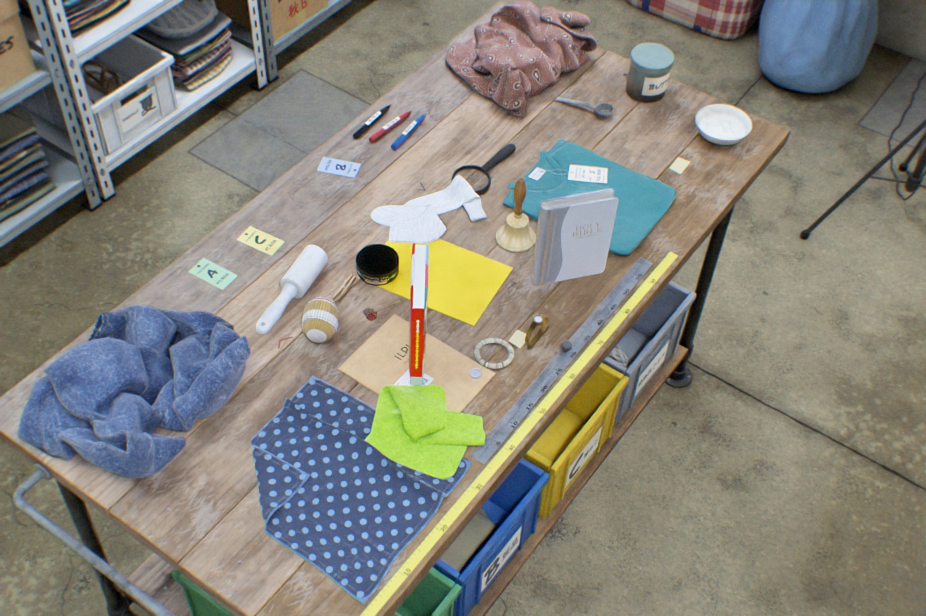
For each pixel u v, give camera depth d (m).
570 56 2.624
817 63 3.919
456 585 2.342
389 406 2.031
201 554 1.836
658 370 3.018
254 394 2.045
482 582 2.511
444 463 1.958
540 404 2.051
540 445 2.849
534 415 2.035
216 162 3.741
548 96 2.623
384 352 2.113
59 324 3.274
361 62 4.112
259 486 1.917
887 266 3.532
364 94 3.995
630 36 4.264
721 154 2.511
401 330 2.149
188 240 3.507
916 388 3.227
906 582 2.834
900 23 4.172
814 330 3.354
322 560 1.833
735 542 2.886
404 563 1.836
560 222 2.120
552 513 2.737
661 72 2.553
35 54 3.215
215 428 1.995
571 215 2.114
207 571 1.817
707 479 3.005
